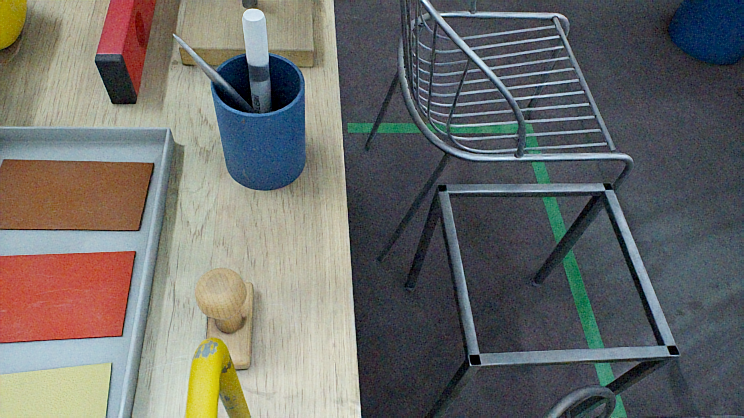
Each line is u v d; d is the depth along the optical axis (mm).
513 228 1550
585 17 2148
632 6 2219
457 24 2049
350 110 1750
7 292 394
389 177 1612
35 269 405
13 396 355
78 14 574
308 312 412
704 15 1958
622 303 1447
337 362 392
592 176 1687
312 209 464
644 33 2125
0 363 368
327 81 553
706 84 1986
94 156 470
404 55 1137
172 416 362
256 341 396
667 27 2160
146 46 552
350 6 2051
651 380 1335
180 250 431
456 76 1887
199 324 399
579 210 1608
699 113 1894
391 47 1941
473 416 1247
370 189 1581
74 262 411
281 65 438
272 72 448
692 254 1557
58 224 428
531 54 1990
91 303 395
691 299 1473
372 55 1908
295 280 426
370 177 1606
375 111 1758
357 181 1593
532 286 1451
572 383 1312
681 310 1452
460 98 1827
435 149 1690
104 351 379
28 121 489
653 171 1722
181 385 374
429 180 1166
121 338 385
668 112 1883
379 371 1285
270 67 444
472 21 2068
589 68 1976
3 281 398
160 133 477
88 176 456
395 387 1268
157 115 507
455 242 999
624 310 1436
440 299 1405
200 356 183
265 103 445
